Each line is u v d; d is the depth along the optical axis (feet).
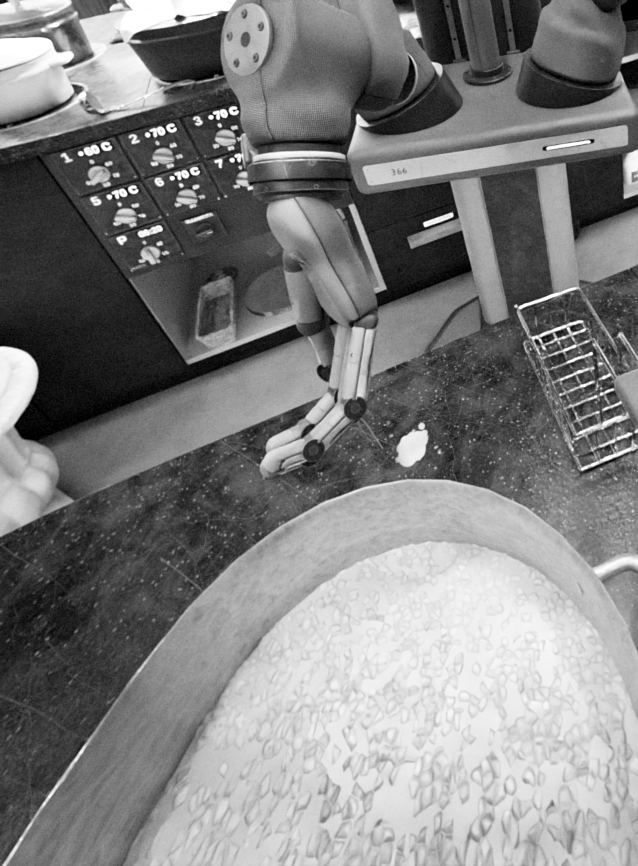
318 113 1.277
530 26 3.635
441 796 1.178
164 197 4.983
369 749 1.238
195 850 1.218
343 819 1.187
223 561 1.791
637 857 1.108
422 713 1.261
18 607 1.816
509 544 1.426
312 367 6.156
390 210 5.891
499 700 1.258
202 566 1.789
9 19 5.319
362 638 1.377
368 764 1.224
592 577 1.183
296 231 1.255
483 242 4.543
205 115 4.790
